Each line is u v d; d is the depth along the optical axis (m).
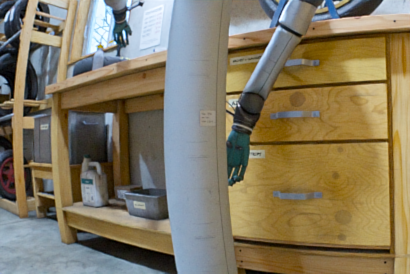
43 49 2.168
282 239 1.021
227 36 0.729
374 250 1.024
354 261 1.031
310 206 1.005
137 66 1.089
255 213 1.035
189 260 0.644
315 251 1.023
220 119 0.707
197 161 0.656
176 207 0.646
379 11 1.615
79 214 1.238
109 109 1.720
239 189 1.044
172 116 0.645
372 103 0.974
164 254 1.432
